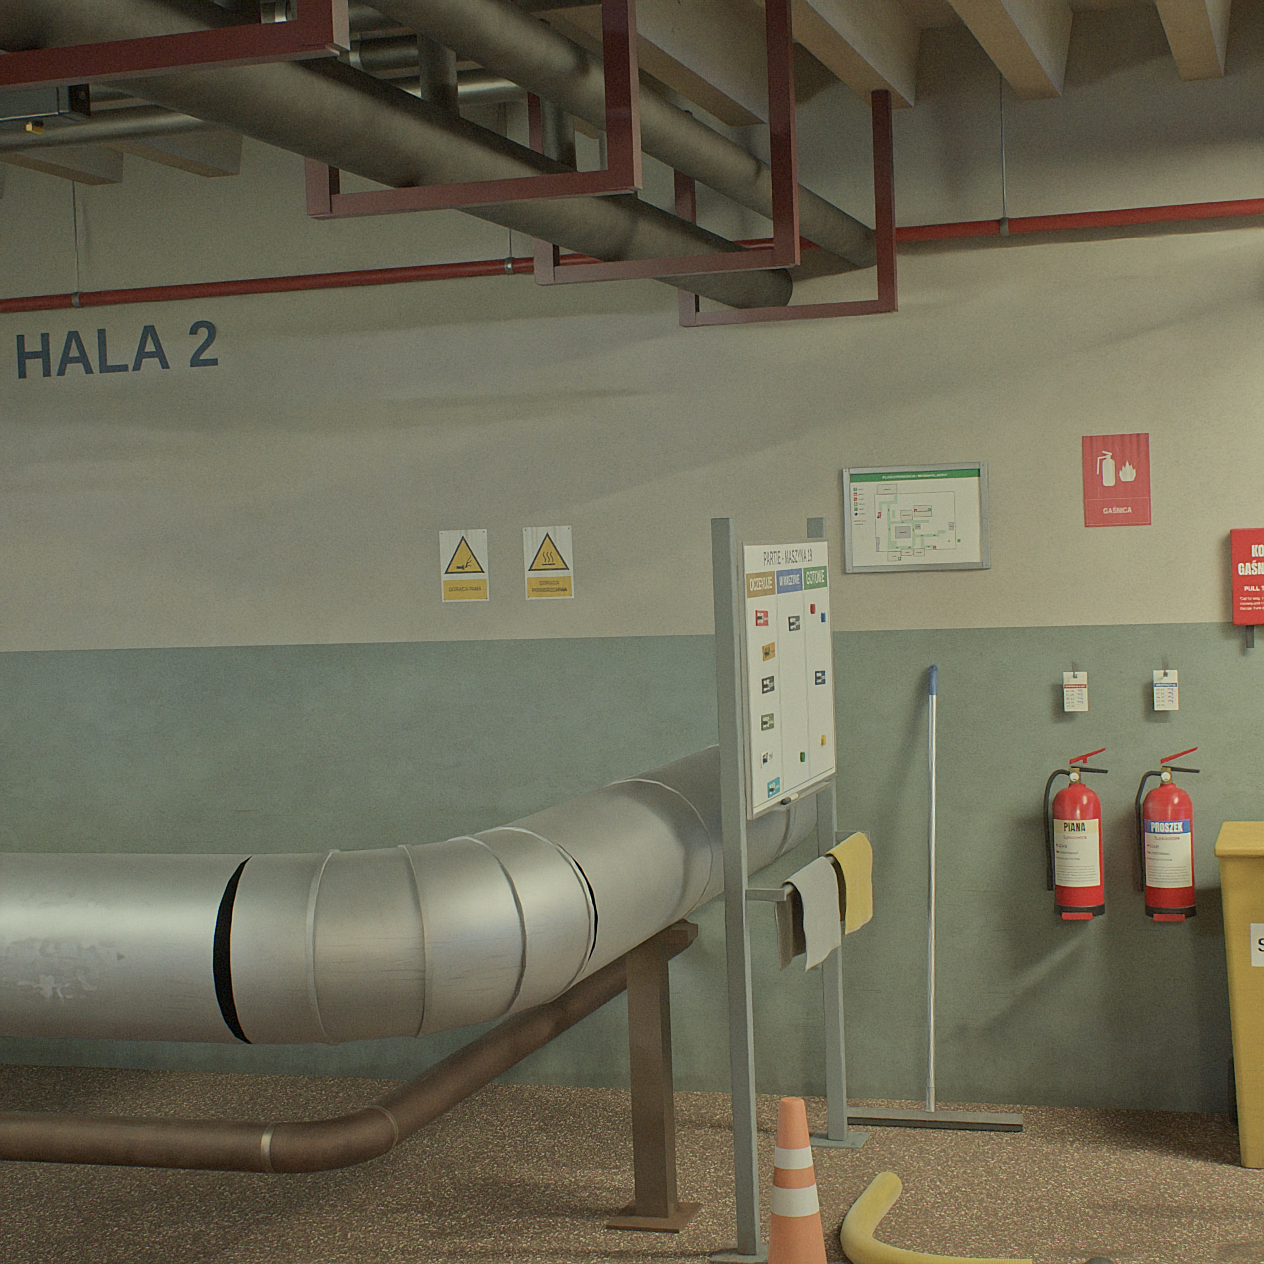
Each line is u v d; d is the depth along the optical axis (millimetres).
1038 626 6810
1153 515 6689
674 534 7147
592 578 7238
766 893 5491
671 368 7122
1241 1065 6113
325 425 7499
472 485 7349
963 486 6853
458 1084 5243
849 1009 7050
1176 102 6609
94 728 7826
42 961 4584
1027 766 6841
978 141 6791
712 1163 6381
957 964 6938
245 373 7579
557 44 3958
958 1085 6956
